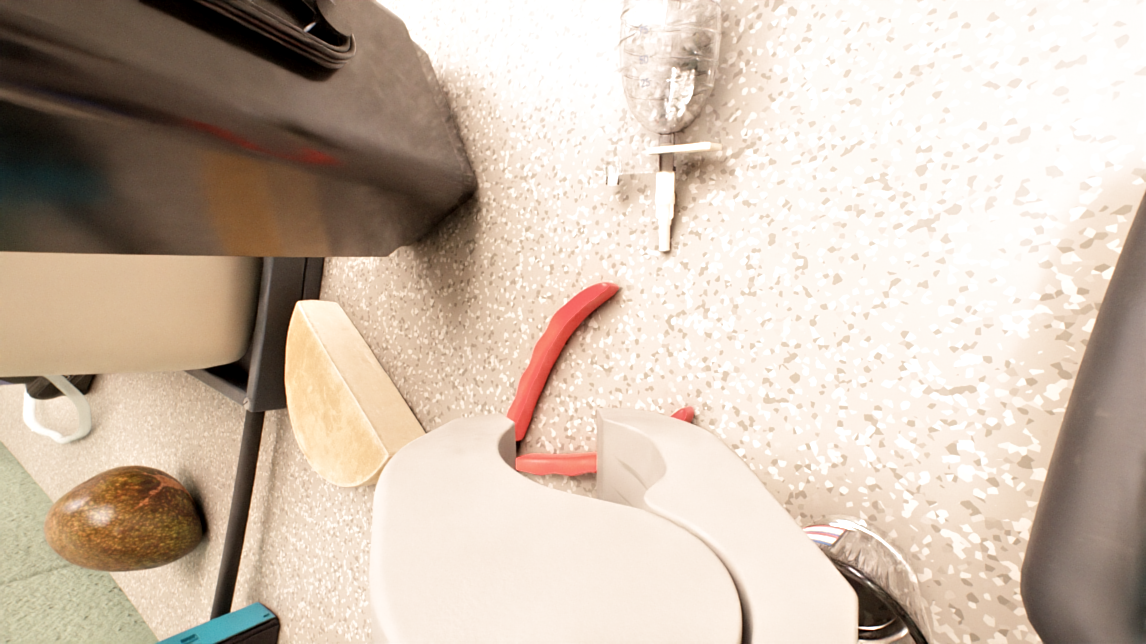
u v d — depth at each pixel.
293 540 0.386
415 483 0.097
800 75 0.190
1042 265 0.153
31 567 0.604
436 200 0.256
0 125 0.138
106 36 0.143
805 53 0.189
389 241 0.280
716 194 0.207
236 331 0.357
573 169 0.248
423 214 0.265
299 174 0.194
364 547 0.337
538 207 0.260
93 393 0.634
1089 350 0.113
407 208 0.252
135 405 0.566
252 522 0.421
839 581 0.070
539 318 0.258
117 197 0.174
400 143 0.228
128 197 0.175
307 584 0.373
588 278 0.242
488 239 0.280
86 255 0.294
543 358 0.241
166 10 0.160
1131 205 0.145
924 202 0.168
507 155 0.273
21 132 0.141
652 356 0.221
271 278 0.348
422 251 0.312
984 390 0.159
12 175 0.153
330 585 0.357
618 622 0.063
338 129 0.199
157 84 0.149
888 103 0.174
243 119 0.168
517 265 0.267
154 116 0.151
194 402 0.489
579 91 0.247
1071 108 0.151
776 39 0.195
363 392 0.303
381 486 0.097
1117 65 0.148
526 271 0.264
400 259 0.324
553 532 0.081
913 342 0.168
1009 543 0.156
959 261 0.163
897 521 0.170
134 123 0.149
